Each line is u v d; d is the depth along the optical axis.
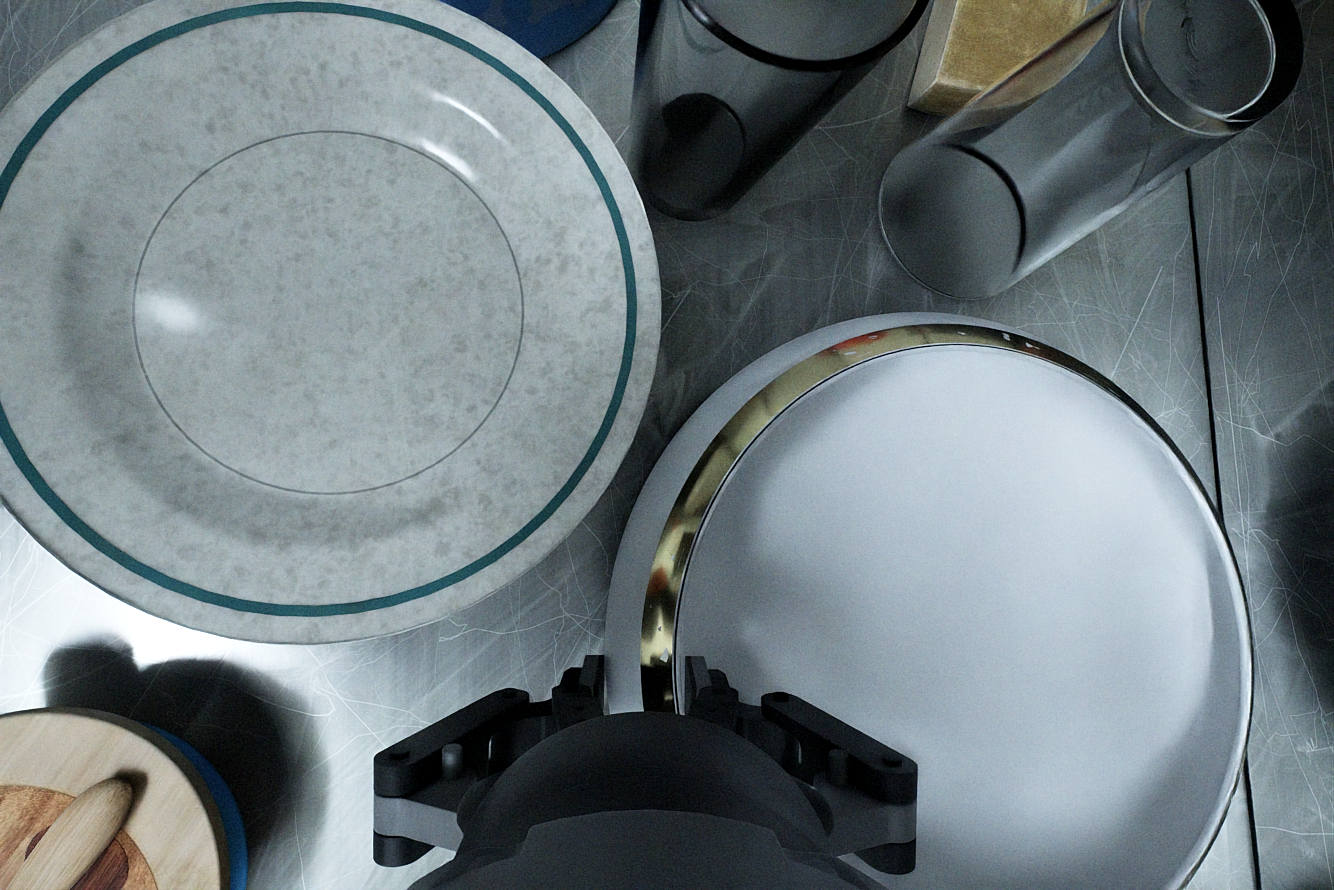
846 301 0.372
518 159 0.275
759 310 0.364
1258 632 0.373
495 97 0.274
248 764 0.307
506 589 0.331
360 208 0.274
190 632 0.309
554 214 0.275
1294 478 0.356
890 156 0.384
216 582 0.241
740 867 0.074
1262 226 0.371
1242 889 0.373
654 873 0.070
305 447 0.262
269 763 0.308
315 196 0.272
